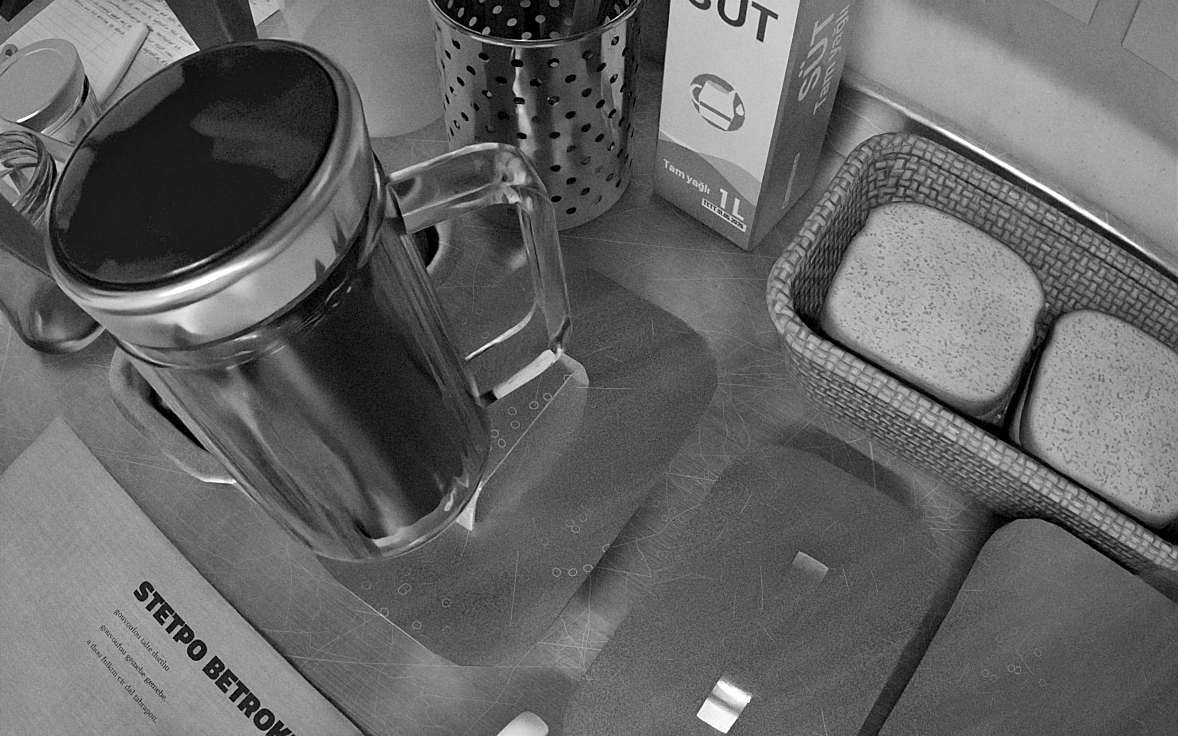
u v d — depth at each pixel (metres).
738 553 0.429
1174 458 0.460
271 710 0.449
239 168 0.198
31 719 0.436
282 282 0.199
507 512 0.399
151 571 0.481
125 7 0.706
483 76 0.490
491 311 0.445
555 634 0.477
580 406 0.423
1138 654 0.401
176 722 0.443
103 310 0.191
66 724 0.437
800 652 0.407
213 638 0.465
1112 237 0.531
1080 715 0.389
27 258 0.212
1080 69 0.484
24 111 0.486
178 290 0.187
